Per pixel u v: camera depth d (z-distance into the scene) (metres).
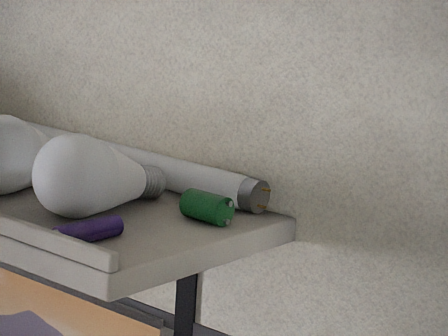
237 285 0.768
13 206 0.703
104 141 0.817
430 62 0.639
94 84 0.836
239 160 0.750
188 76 0.770
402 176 0.664
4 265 0.934
